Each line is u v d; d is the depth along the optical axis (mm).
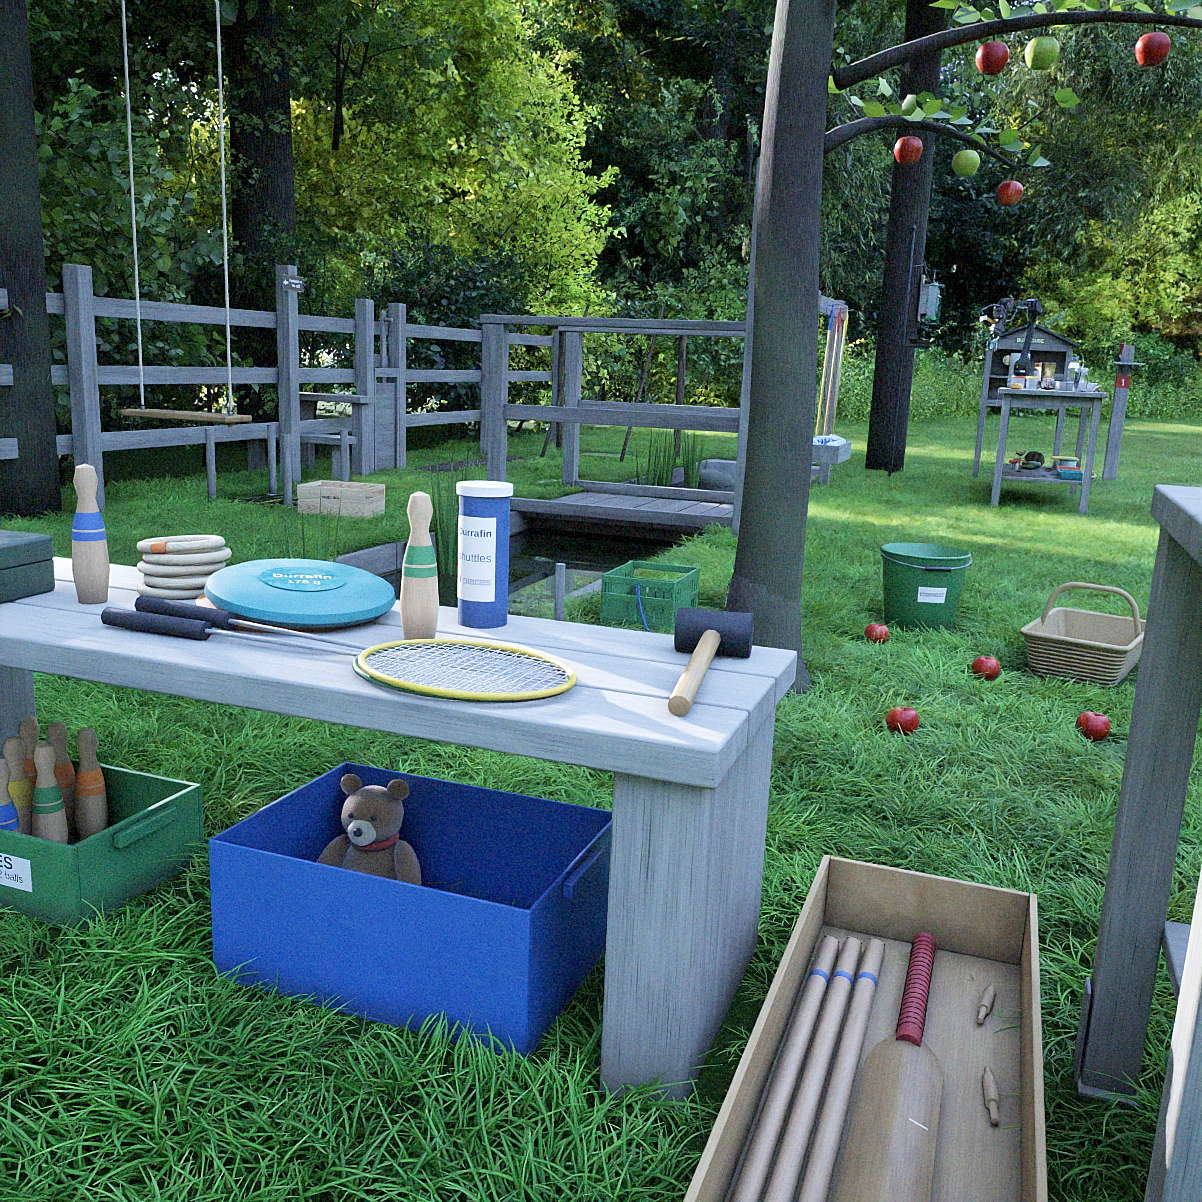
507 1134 1188
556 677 1350
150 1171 1096
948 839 1879
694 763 1132
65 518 5126
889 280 8807
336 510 5507
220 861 1439
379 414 7550
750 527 2797
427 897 1334
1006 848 1950
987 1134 1224
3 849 1601
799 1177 1132
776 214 2641
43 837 1728
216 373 6075
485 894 1682
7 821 1653
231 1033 1335
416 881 1585
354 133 13026
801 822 2013
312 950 1413
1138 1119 1236
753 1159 1133
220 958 1472
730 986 1443
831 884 1653
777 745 2403
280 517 5362
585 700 1264
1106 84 24462
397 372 7671
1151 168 25031
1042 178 24969
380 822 1571
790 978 1385
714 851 1254
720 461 9758
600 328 6827
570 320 5736
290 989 1439
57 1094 1235
